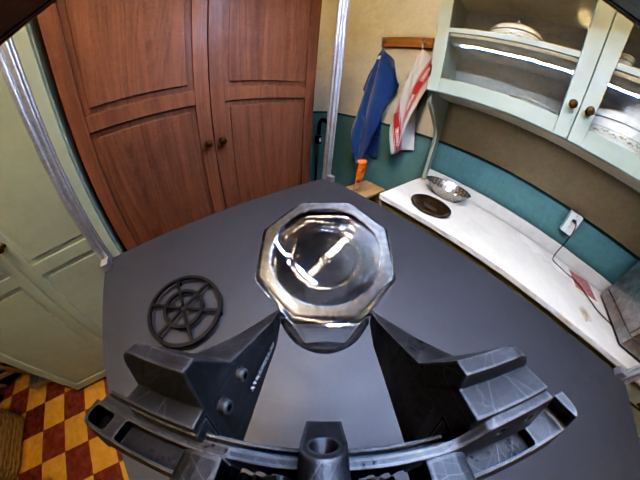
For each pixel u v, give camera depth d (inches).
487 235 28.00
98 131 13.62
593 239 18.27
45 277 13.39
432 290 17.98
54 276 14.50
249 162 32.51
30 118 4.83
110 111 13.46
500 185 32.15
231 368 2.37
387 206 35.52
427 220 29.54
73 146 12.62
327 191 32.25
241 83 23.62
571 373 8.77
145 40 11.54
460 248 27.18
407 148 45.42
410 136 43.17
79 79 8.90
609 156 9.26
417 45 30.34
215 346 2.71
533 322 14.21
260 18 18.16
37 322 12.80
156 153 20.92
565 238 23.25
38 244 11.68
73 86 8.71
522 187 28.37
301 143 37.81
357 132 48.51
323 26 38.74
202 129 23.80
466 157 35.90
